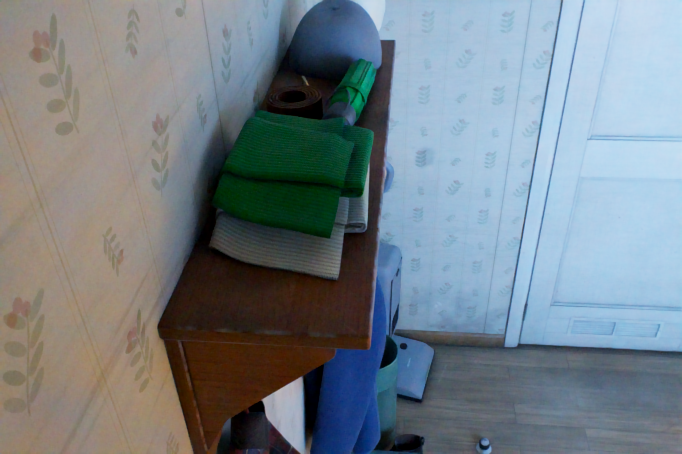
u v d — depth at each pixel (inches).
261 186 28.17
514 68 88.46
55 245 17.21
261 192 27.97
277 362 25.52
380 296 59.75
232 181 28.31
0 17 14.57
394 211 104.39
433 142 96.36
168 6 24.64
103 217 19.91
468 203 102.08
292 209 27.33
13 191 15.28
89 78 18.73
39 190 16.37
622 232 103.05
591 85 88.83
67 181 17.71
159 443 25.31
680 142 92.48
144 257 23.19
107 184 20.10
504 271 109.38
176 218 26.33
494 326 117.05
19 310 15.69
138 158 22.37
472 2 83.85
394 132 96.03
